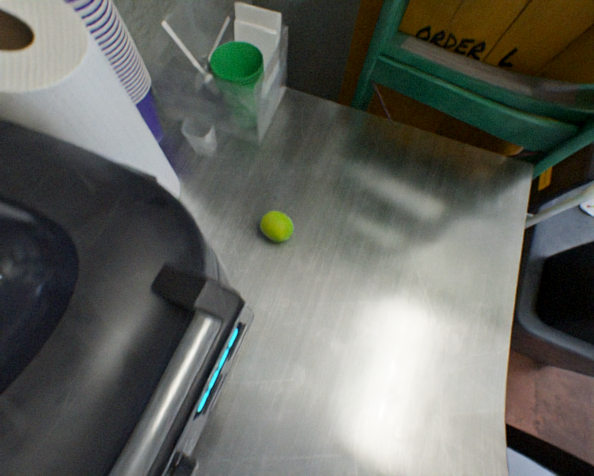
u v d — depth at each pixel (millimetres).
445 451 422
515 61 626
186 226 255
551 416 1211
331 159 587
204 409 339
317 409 439
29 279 180
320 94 1348
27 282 180
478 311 487
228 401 442
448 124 803
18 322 179
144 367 209
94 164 261
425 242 528
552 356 1117
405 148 596
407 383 451
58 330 198
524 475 954
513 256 520
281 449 421
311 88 1338
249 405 440
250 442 424
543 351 1111
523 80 611
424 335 474
